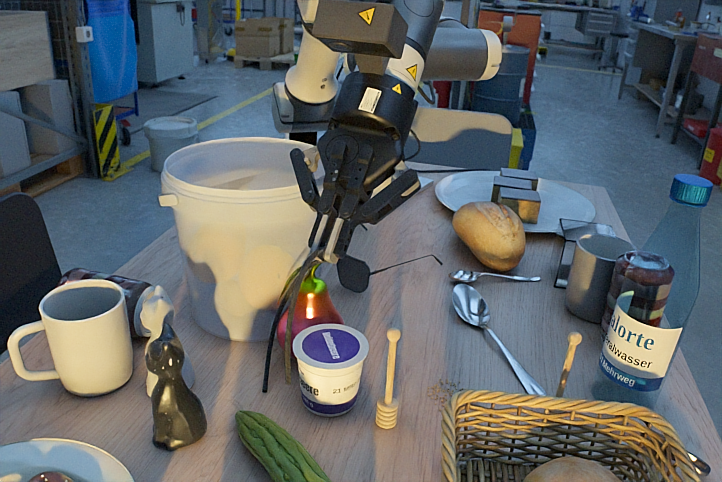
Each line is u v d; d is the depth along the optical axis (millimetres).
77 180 3087
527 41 4044
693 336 1988
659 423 448
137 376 575
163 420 478
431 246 890
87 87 2933
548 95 6130
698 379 1762
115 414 524
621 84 6202
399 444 513
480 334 679
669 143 4566
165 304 509
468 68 658
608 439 473
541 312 729
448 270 821
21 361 510
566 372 513
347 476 476
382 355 633
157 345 456
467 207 855
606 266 669
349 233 504
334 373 509
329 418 539
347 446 507
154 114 4458
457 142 1533
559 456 481
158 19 5146
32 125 2975
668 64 5624
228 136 3990
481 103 3492
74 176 3130
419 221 975
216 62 6975
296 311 581
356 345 535
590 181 3521
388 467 487
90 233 2498
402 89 507
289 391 571
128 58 3437
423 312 717
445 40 637
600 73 8092
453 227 891
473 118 1507
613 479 411
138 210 2754
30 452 452
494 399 471
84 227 2551
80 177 3131
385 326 685
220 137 3960
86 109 2968
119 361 541
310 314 577
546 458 485
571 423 471
